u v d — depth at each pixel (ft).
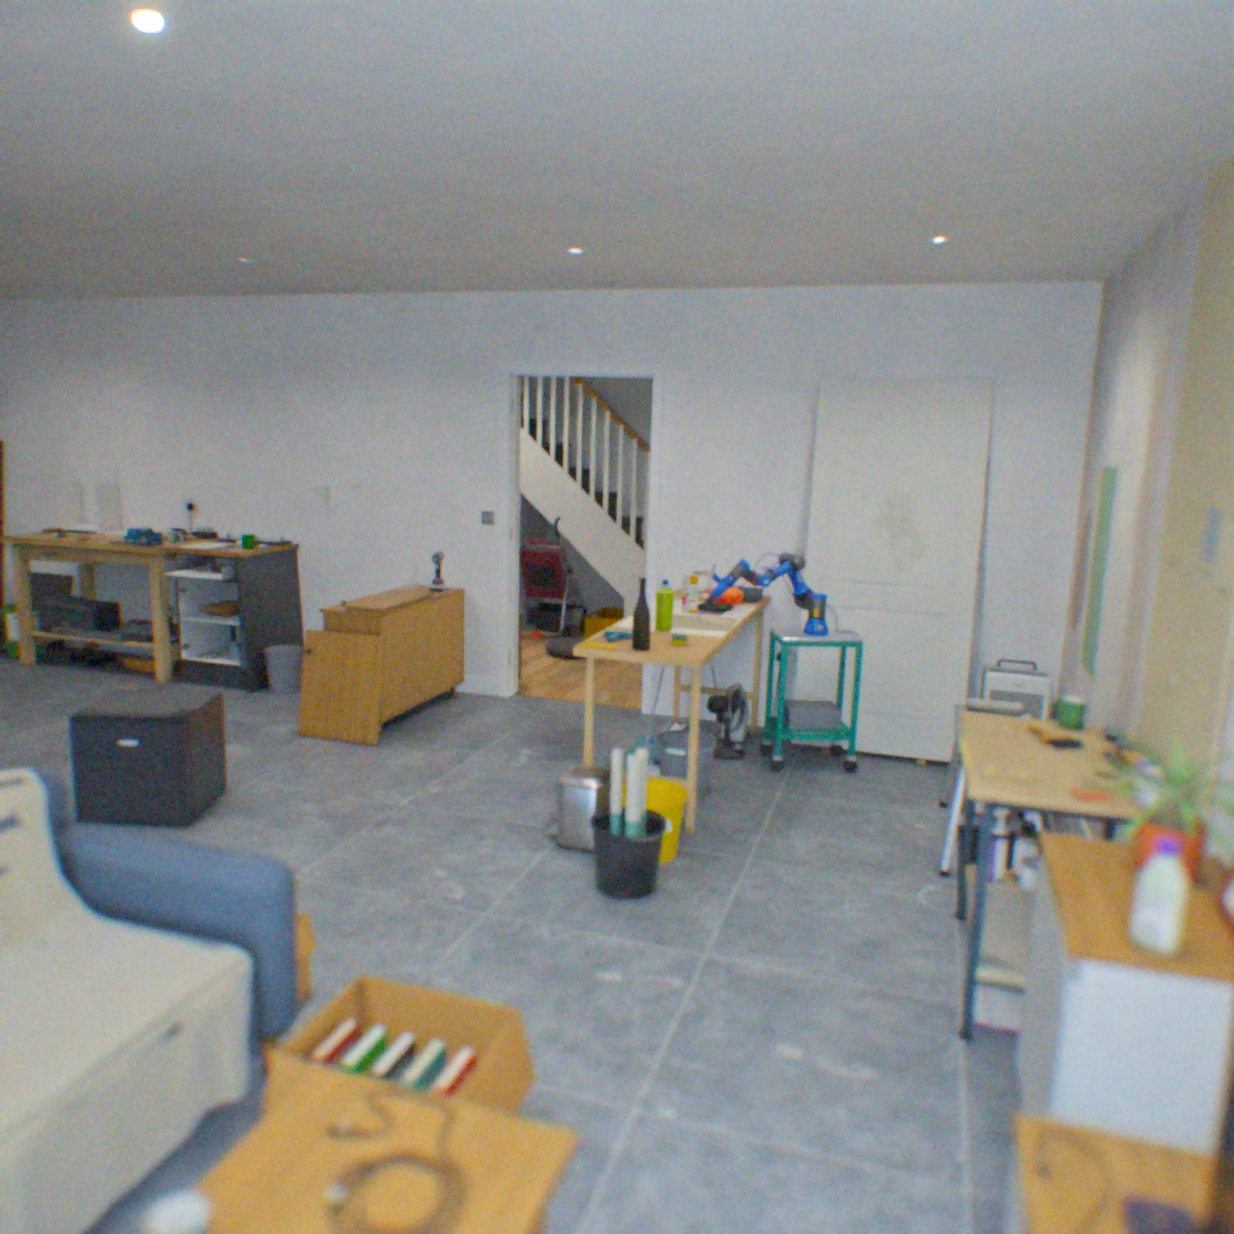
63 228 14.283
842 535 17.607
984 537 17.378
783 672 16.235
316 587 21.817
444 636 19.740
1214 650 8.375
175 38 7.063
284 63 7.490
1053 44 6.713
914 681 17.283
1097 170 9.727
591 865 12.793
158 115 8.859
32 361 23.225
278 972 8.135
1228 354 8.714
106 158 10.374
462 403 20.027
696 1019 9.483
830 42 6.790
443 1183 5.357
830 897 12.096
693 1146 7.786
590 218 12.580
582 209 12.087
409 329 20.122
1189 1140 6.118
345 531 21.358
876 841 13.831
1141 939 6.194
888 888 12.386
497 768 16.359
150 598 23.289
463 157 9.933
